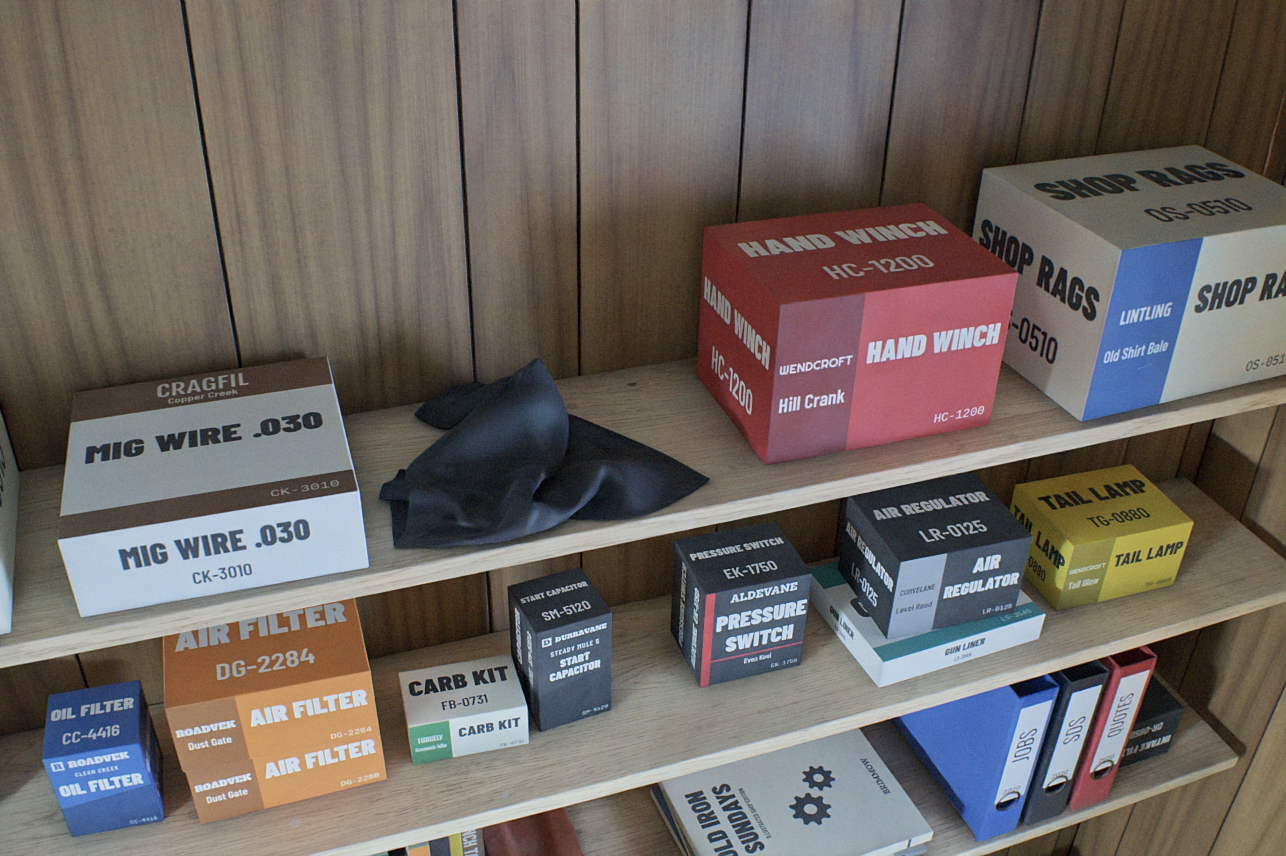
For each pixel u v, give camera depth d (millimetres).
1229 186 1144
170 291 982
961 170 1181
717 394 1115
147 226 947
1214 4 1175
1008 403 1127
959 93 1133
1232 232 1047
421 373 1102
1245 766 1557
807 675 1243
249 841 1057
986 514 1246
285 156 956
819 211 1152
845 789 1446
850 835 1388
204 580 877
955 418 1076
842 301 969
